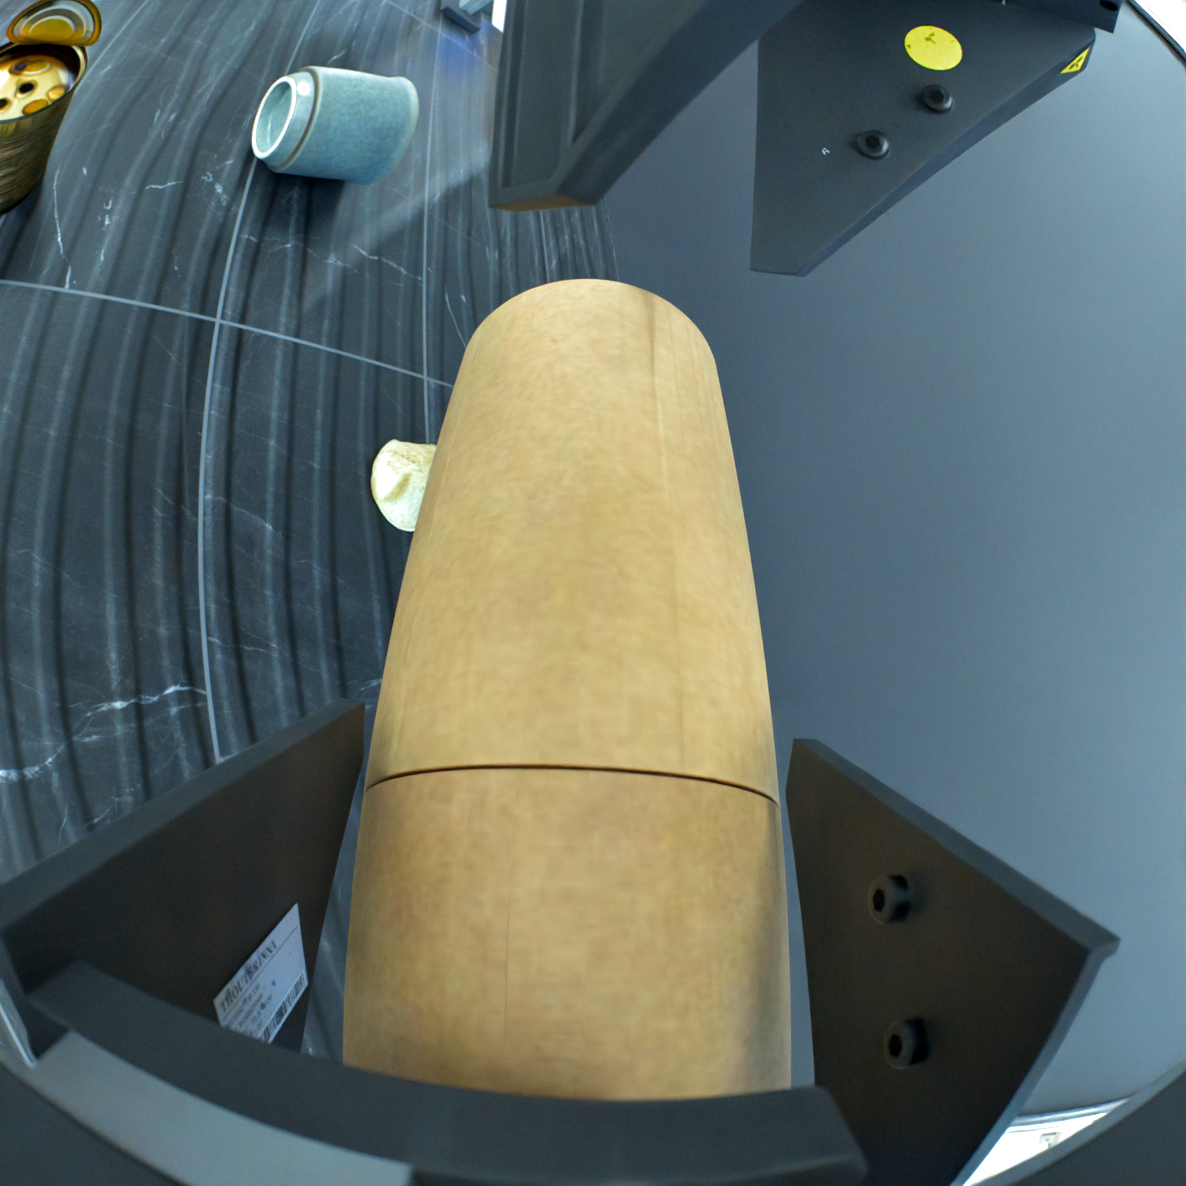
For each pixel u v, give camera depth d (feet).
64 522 0.608
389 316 1.188
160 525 0.747
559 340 0.454
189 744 0.740
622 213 2.115
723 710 0.319
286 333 0.966
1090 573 1.278
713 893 0.259
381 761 0.316
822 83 0.274
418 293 1.267
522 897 0.239
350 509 1.064
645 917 0.240
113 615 0.667
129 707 0.668
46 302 0.552
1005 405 1.404
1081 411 1.271
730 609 0.366
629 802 0.267
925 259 1.499
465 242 1.425
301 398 0.991
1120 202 1.075
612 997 0.217
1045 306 1.299
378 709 0.358
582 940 0.229
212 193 0.805
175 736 0.723
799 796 0.310
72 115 0.484
